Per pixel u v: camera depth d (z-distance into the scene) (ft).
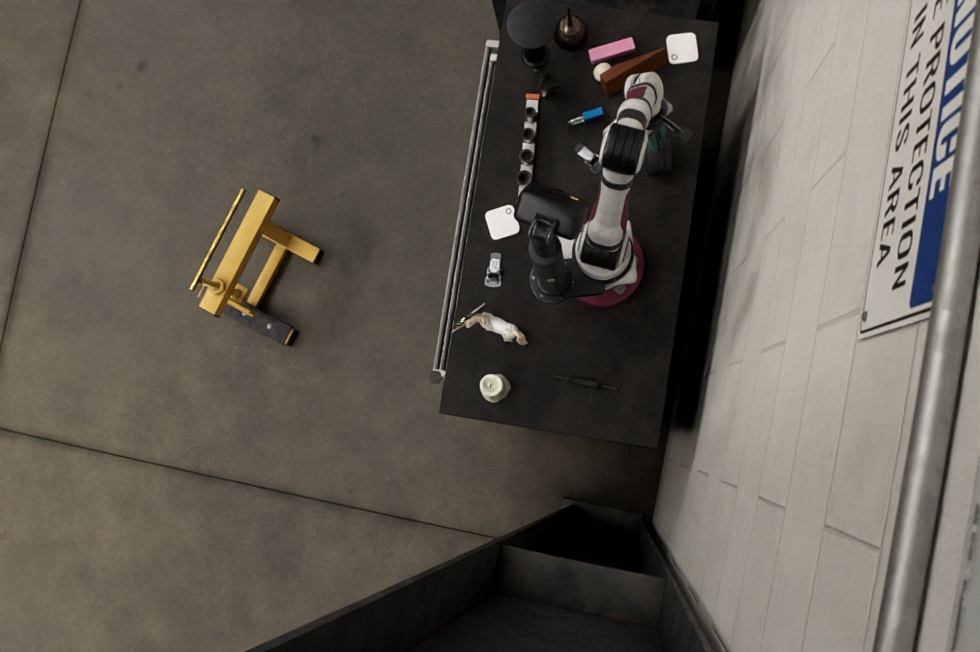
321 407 10.912
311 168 11.137
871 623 2.613
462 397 7.542
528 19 6.885
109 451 11.051
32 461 11.109
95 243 11.258
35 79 11.477
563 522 9.830
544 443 10.702
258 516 10.867
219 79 11.304
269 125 11.214
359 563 10.745
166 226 11.210
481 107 8.054
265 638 10.754
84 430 11.092
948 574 2.147
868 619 2.645
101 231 11.264
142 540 10.942
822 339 3.891
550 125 7.660
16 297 11.278
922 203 2.823
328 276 11.023
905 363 2.755
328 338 10.967
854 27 4.363
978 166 2.287
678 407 9.963
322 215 11.084
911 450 2.272
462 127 11.046
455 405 7.541
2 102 11.486
